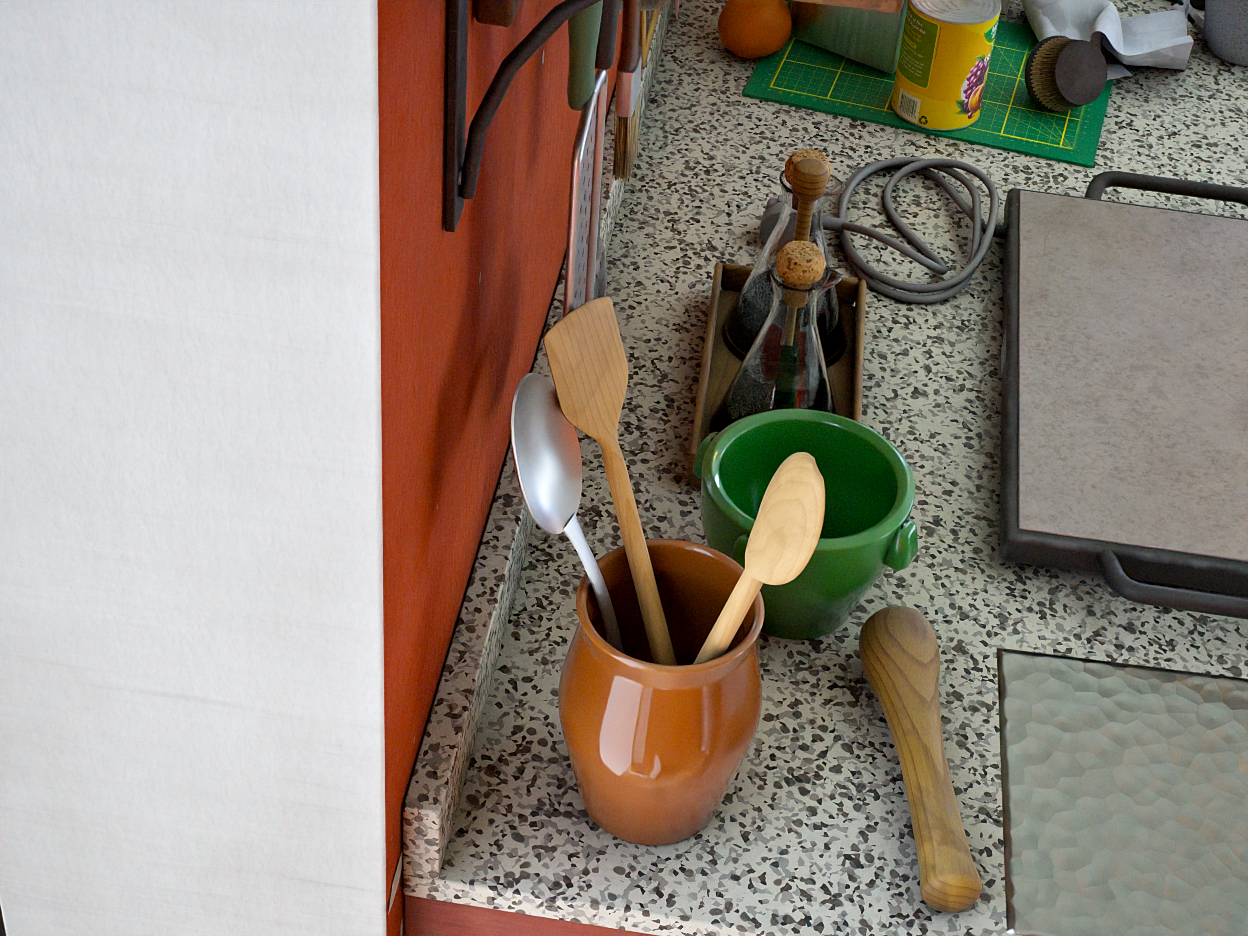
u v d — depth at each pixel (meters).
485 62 1.035
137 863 1.124
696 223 1.649
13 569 0.994
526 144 1.225
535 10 1.182
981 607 1.338
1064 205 1.641
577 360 1.080
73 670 1.034
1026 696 1.280
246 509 0.948
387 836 1.084
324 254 0.851
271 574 0.972
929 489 1.423
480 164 0.968
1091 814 1.212
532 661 1.275
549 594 1.321
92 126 0.828
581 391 1.084
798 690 1.272
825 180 1.365
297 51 0.793
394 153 0.843
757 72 1.829
